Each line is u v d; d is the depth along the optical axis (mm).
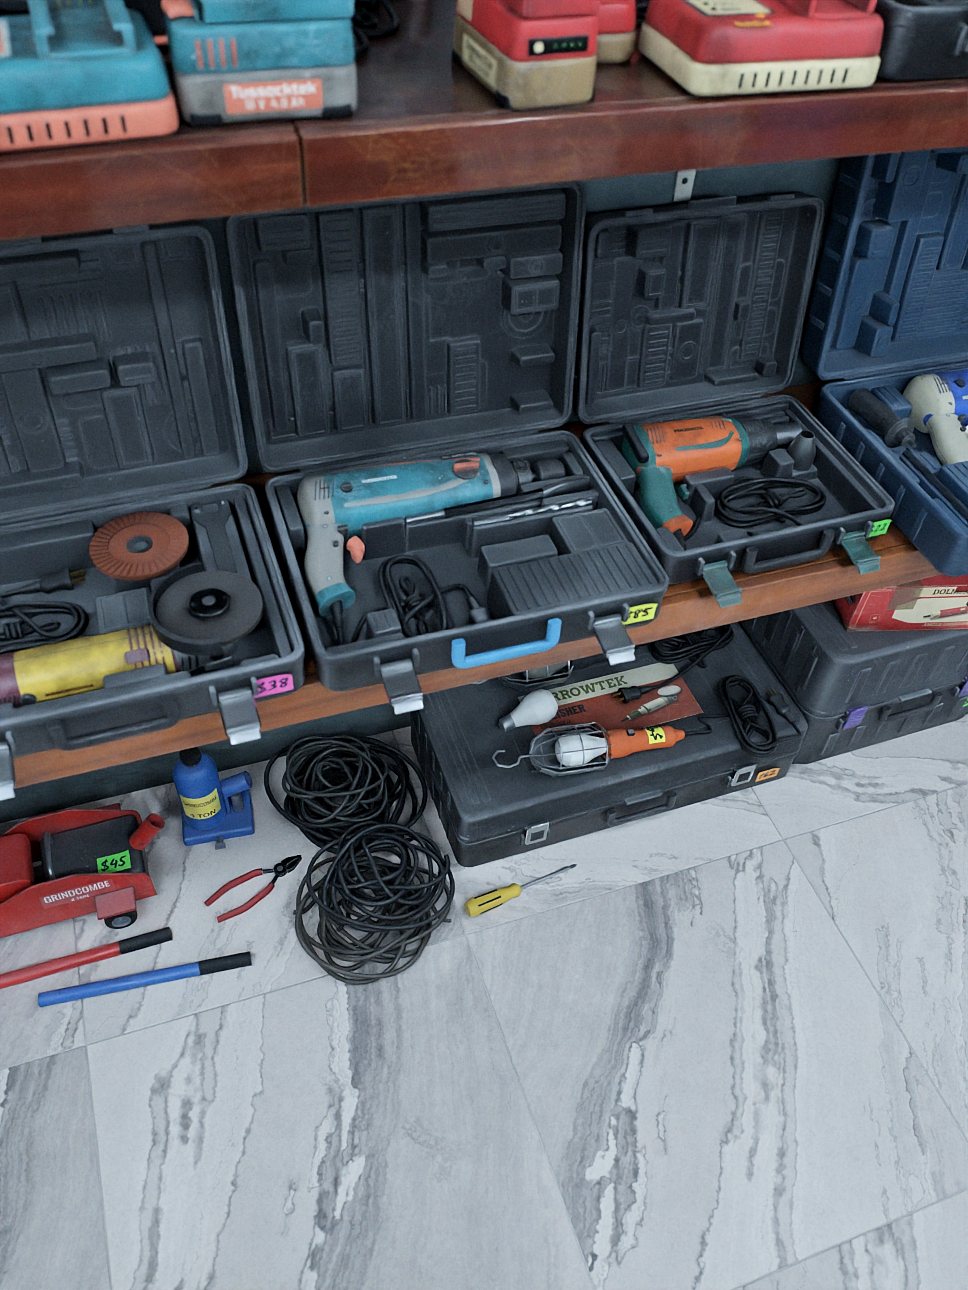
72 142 706
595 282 1361
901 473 1386
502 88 793
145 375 1207
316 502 1272
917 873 1807
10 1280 1315
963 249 1513
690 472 1428
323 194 781
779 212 1389
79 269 1108
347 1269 1348
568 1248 1379
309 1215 1390
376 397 1346
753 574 1347
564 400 1408
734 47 815
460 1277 1349
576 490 1358
